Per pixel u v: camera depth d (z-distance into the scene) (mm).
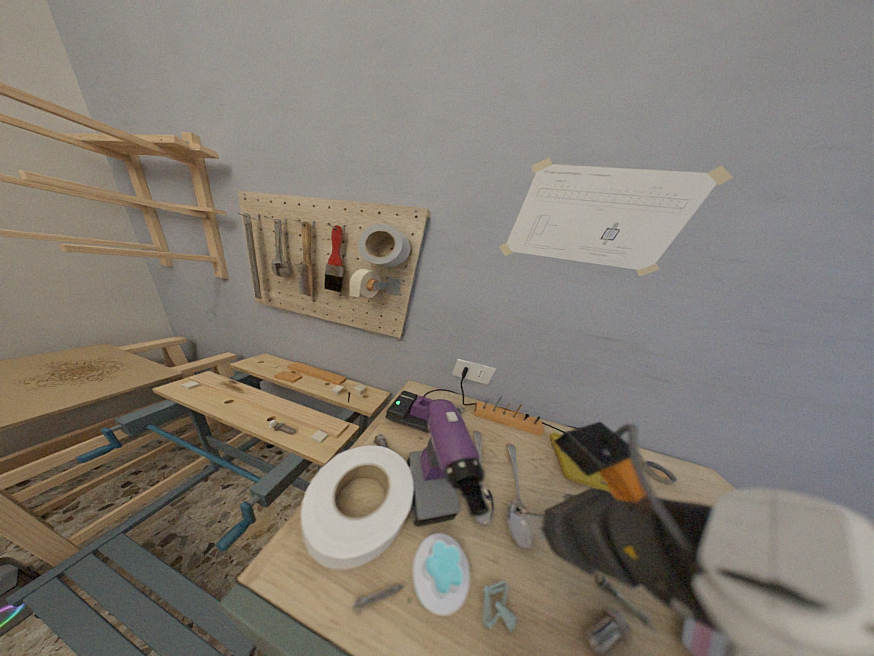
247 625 203
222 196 637
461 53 369
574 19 319
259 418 537
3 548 635
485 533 305
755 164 322
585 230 413
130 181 727
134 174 683
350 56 416
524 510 340
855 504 460
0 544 641
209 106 540
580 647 220
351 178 506
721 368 436
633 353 473
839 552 99
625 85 329
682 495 421
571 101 353
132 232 822
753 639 92
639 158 355
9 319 669
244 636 479
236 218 654
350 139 474
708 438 496
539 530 257
